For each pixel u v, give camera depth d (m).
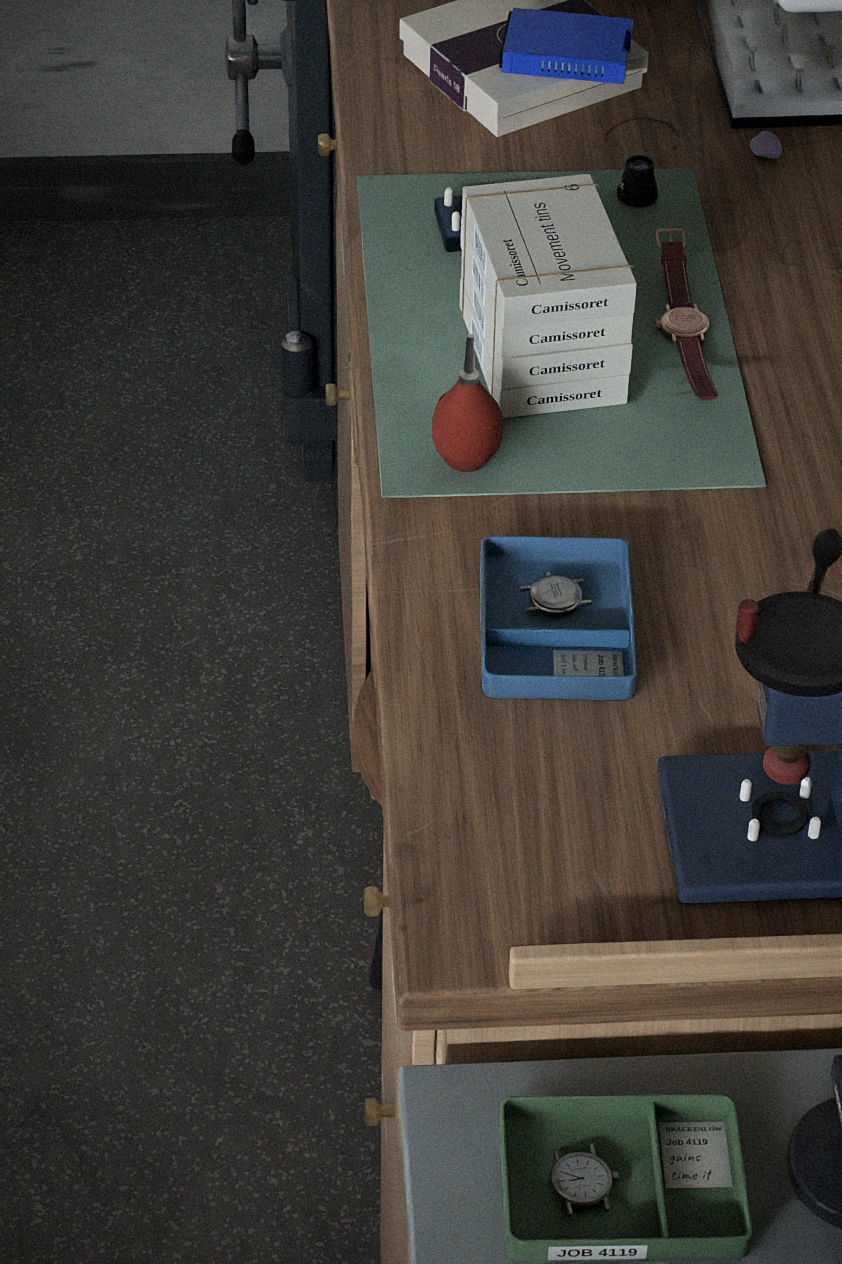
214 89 3.923
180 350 3.825
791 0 1.935
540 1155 1.774
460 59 2.544
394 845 1.901
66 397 3.748
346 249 2.399
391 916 1.874
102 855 3.157
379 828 3.194
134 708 3.327
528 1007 1.824
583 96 2.551
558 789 1.941
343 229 2.443
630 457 2.198
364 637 2.986
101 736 3.292
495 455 2.197
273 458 3.664
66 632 3.419
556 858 1.895
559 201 2.240
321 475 3.535
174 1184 2.837
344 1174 2.850
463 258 2.280
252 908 3.104
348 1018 2.995
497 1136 1.789
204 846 3.170
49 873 3.137
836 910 1.866
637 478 2.180
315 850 3.168
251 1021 2.990
